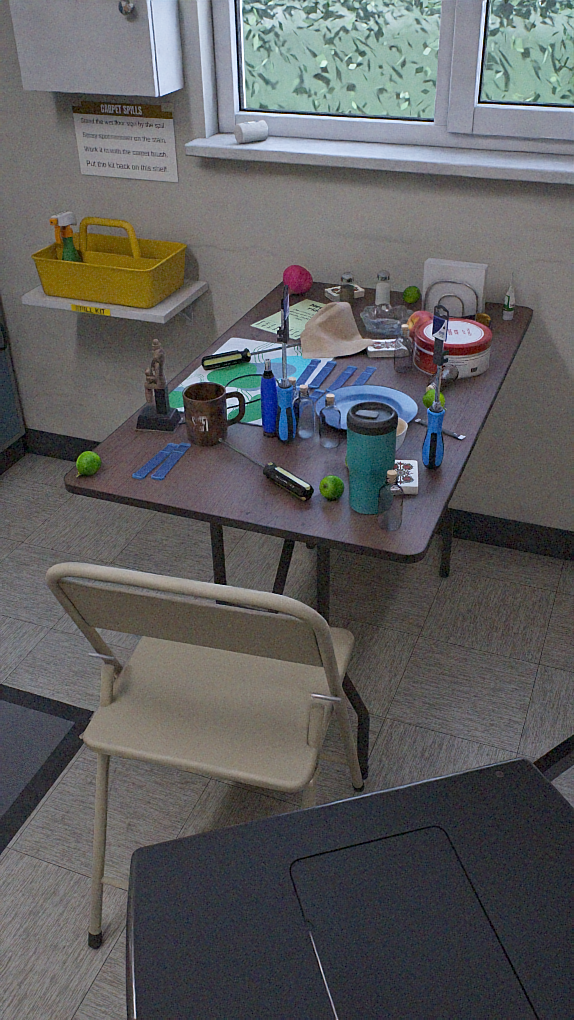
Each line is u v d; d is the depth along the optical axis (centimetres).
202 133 238.0
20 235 275.7
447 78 216.5
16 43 227.3
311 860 78.1
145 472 165.8
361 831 80.4
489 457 257.0
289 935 72.5
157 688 163.1
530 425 247.3
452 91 215.5
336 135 232.9
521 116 212.9
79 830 191.4
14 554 272.5
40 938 171.6
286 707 158.7
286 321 160.3
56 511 291.2
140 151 246.5
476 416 181.7
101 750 152.9
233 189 243.0
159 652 170.9
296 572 262.6
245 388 193.4
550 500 257.0
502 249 225.5
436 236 229.8
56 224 240.9
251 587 257.3
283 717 156.8
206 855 78.7
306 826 81.0
